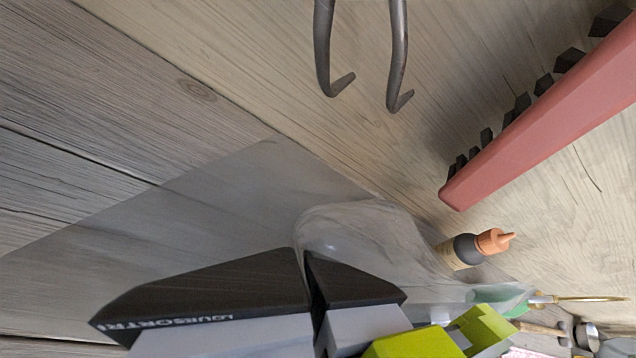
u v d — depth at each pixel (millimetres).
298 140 196
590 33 87
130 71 136
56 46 119
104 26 133
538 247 290
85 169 116
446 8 97
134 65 138
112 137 125
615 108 78
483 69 115
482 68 115
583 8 88
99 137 122
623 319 557
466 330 77
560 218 221
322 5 69
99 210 116
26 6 116
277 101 162
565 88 76
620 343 583
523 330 363
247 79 150
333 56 125
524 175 178
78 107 119
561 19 92
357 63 126
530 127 90
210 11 117
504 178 119
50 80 115
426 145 171
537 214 223
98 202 116
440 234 308
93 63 127
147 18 127
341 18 108
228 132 164
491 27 99
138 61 140
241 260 51
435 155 178
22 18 114
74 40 124
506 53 107
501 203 219
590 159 151
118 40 136
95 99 124
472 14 97
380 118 157
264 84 151
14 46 110
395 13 67
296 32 118
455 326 87
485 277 361
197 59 145
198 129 152
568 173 167
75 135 116
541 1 89
